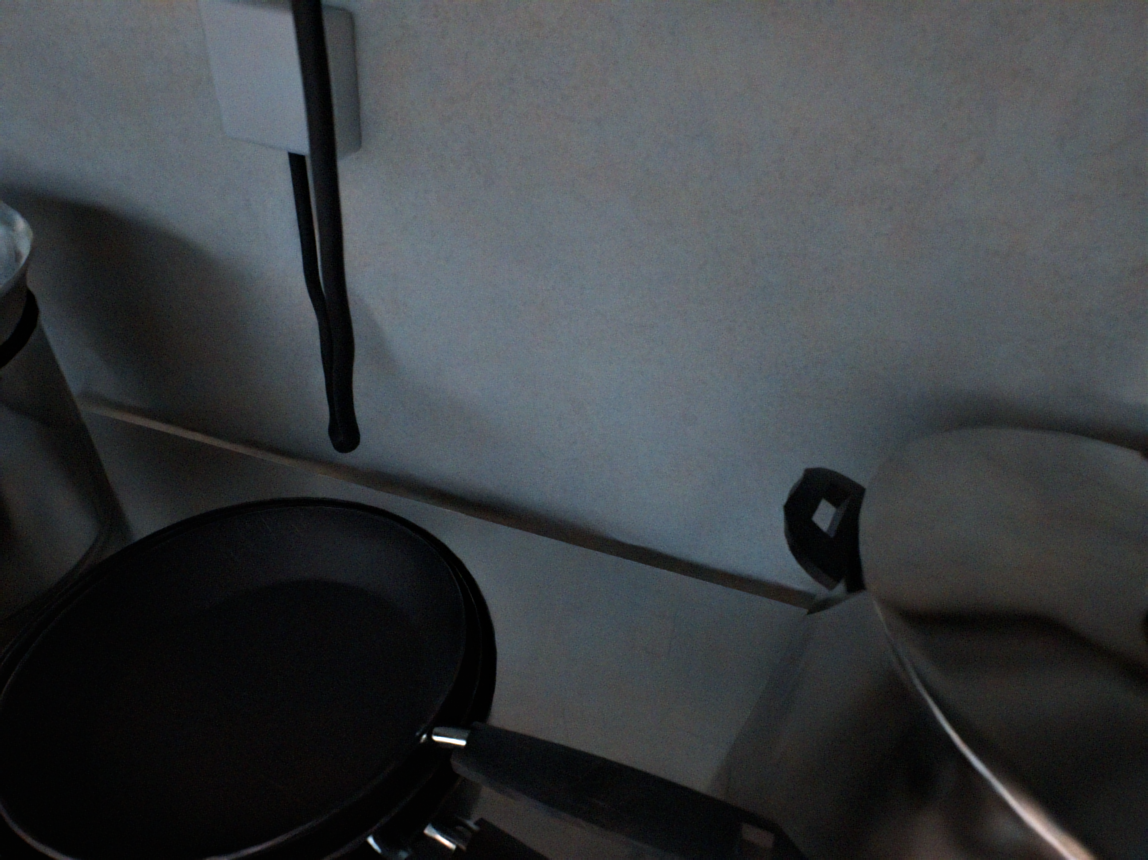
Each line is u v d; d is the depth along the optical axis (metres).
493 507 0.627
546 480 0.590
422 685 0.422
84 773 0.365
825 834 0.302
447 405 0.565
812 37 0.351
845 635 0.291
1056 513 0.295
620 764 0.323
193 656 0.432
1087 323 0.404
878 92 0.358
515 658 0.483
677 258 0.440
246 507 0.496
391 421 0.592
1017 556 0.273
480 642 0.419
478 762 0.331
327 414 0.606
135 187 0.508
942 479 0.317
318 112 0.258
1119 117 0.342
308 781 0.370
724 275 0.439
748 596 0.553
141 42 0.440
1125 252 0.377
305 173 0.448
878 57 0.349
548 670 0.479
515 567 0.545
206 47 0.397
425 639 0.446
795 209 0.404
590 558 0.563
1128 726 0.222
